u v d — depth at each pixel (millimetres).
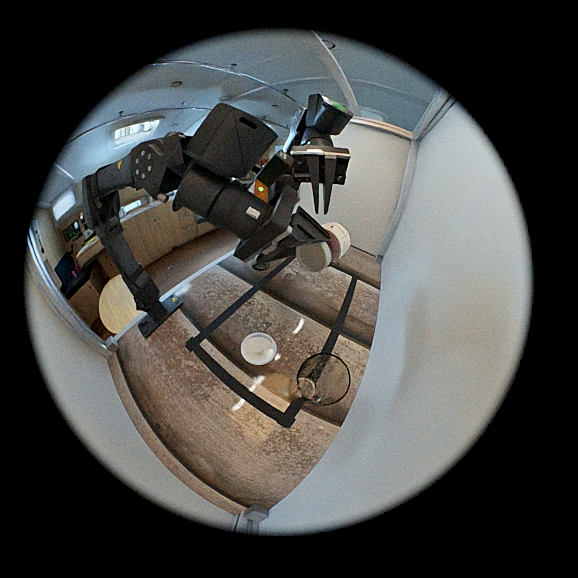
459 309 88
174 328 358
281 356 340
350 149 502
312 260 229
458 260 108
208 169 104
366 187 589
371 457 66
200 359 307
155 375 242
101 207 114
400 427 75
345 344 368
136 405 157
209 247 2216
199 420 193
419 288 227
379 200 587
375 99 276
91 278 808
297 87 404
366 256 753
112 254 169
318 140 174
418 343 157
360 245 803
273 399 258
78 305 583
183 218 2000
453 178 93
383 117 448
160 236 1781
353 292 526
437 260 176
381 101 265
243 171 113
